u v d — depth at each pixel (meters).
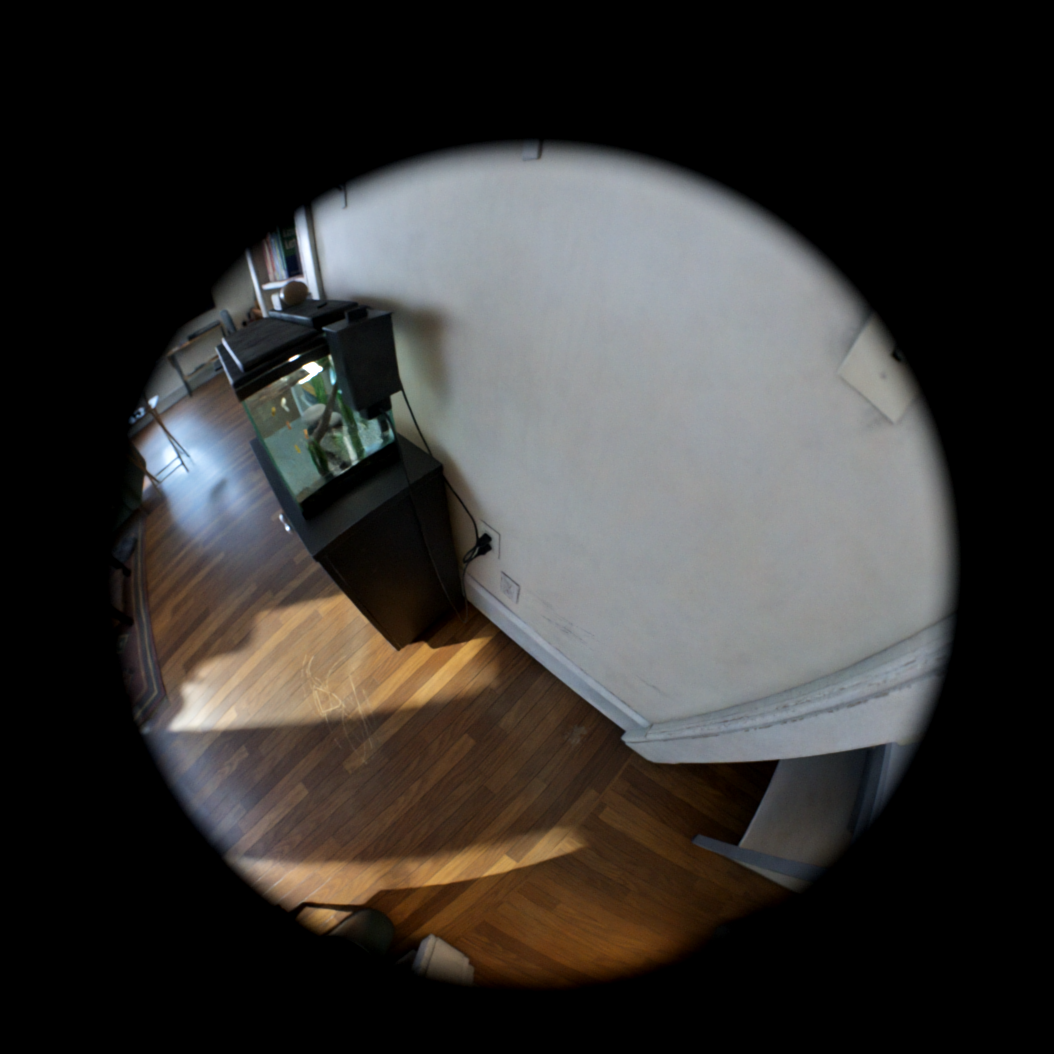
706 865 0.731
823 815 0.626
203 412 1.958
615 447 0.381
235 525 1.290
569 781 0.924
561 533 0.582
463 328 0.392
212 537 1.228
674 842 0.797
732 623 0.420
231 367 0.298
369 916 0.505
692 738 0.624
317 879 0.573
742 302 0.169
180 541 1.174
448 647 1.137
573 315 0.284
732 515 0.322
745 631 0.409
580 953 0.537
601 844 0.799
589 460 0.425
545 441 0.456
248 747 0.776
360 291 0.455
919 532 0.151
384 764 0.877
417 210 0.252
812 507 0.240
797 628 0.332
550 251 0.234
